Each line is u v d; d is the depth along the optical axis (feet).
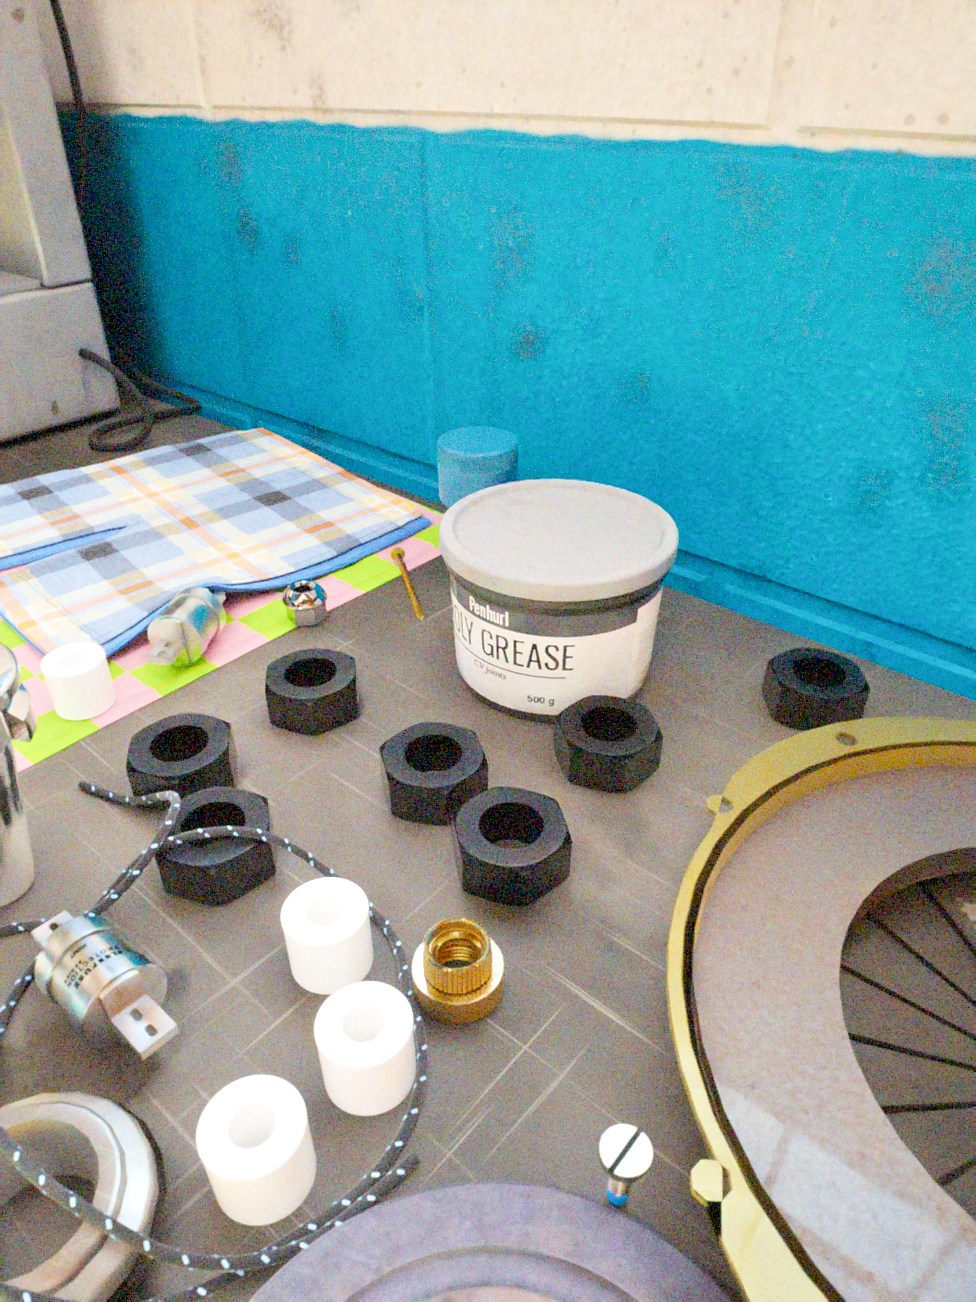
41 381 2.322
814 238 1.363
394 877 1.102
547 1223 0.734
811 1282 0.621
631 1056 0.902
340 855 1.133
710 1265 0.741
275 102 1.971
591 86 1.489
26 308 2.228
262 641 1.544
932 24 1.150
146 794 1.189
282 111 1.984
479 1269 0.715
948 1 1.128
